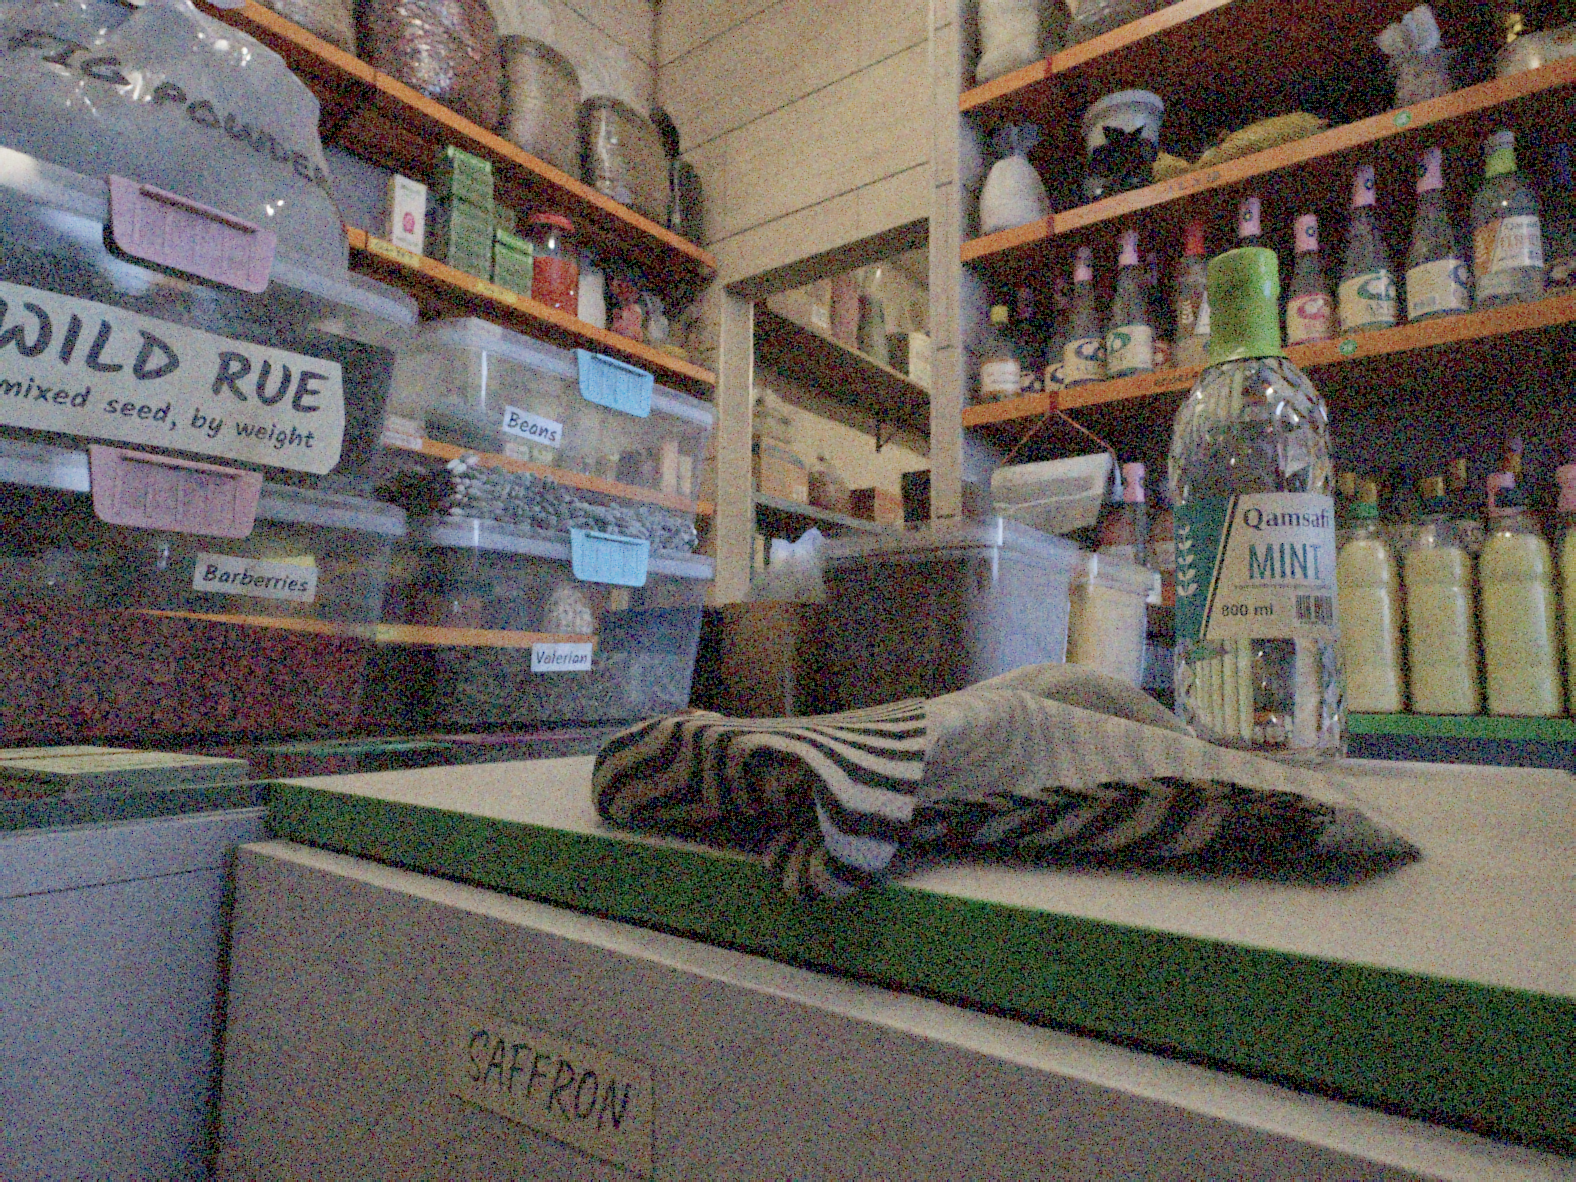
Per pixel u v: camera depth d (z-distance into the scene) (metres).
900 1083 0.158
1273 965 0.137
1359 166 1.377
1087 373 1.596
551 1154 0.210
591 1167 0.202
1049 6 1.781
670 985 0.192
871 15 2.417
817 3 2.535
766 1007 0.176
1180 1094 0.133
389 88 1.868
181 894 0.319
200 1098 0.320
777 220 2.558
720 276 2.675
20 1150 0.281
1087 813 0.199
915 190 2.287
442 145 2.078
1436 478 1.338
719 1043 0.183
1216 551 0.450
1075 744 0.265
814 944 0.188
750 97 2.661
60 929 0.292
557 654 0.749
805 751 0.186
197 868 0.323
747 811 0.211
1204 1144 0.129
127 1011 0.305
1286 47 1.612
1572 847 0.228
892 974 0.176
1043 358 2.043
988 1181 0.147
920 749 0.203
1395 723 1.234
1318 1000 0.134
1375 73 1.599
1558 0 1.377
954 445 1.710
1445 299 1.287
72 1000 0.293
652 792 0.229
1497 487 1.294
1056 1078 0.142
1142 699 0.294
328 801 0.313
